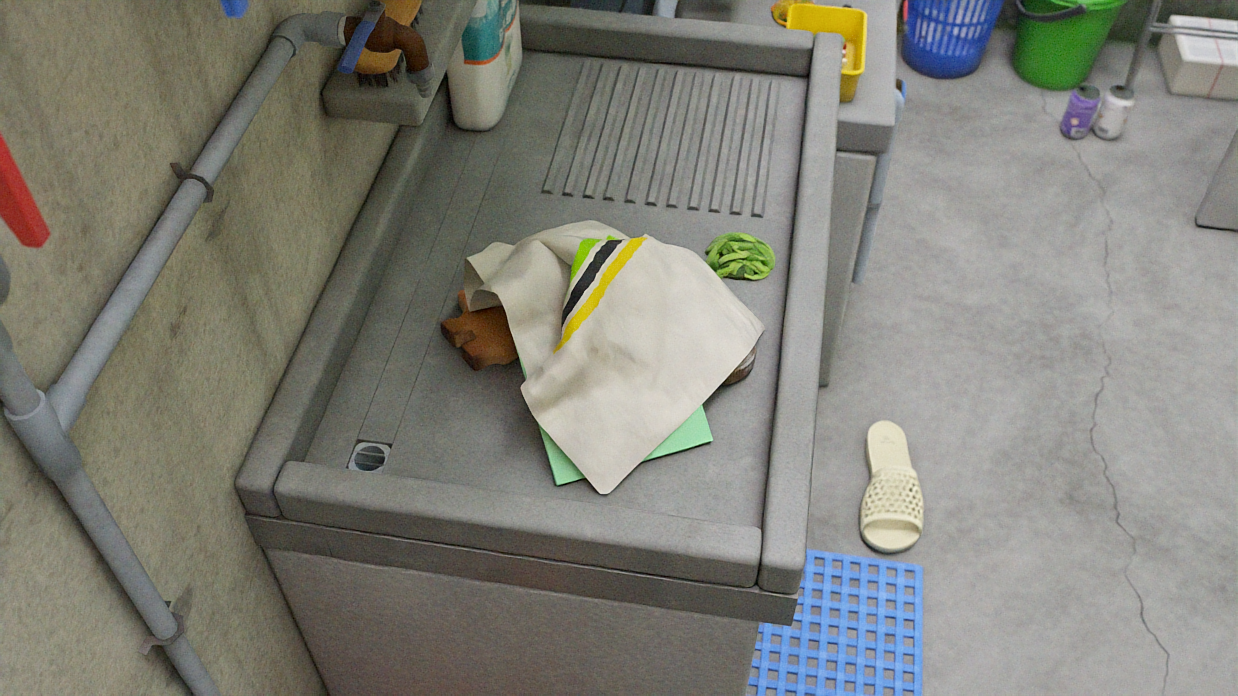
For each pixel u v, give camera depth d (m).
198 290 1.007
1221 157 2.674
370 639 1.324
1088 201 2.573
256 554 1.204
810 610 1.907
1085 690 1.819
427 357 1.295
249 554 1.186
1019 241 2.489
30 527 0.804
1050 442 2.138
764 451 1.210
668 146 1.530
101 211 0.843
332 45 1.093
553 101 1.600
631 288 1.205
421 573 1.187
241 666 1.200
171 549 1.016
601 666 1.275
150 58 0.882
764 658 1.850
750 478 1.187
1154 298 2.378
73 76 0.788
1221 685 1.823
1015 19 2.985
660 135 1.550
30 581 0.812
